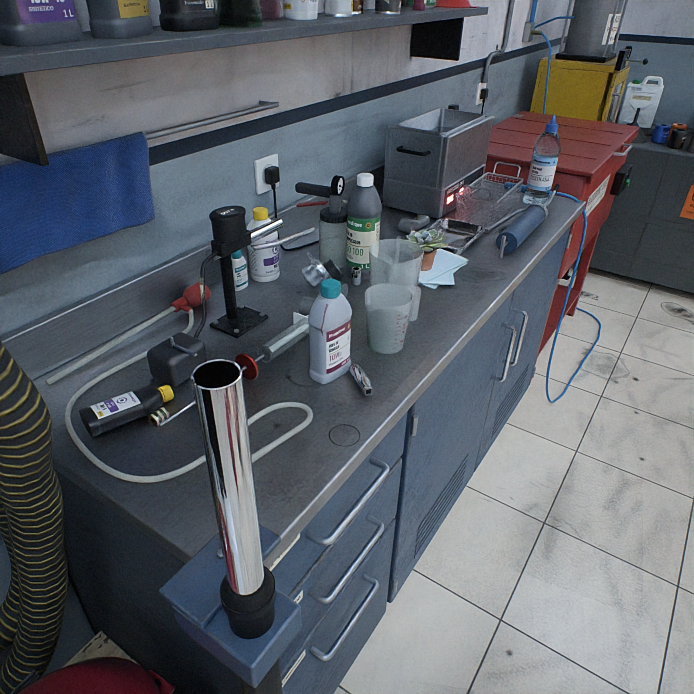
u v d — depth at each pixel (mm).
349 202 1260
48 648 914
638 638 1536
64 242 930
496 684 1432
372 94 1675
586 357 2642
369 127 1722
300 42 1340
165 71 1058
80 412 888
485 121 1710
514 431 2220
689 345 2753
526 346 1920
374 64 1631
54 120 916
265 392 990
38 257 899
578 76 2557
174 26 914
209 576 676
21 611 858
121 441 883
